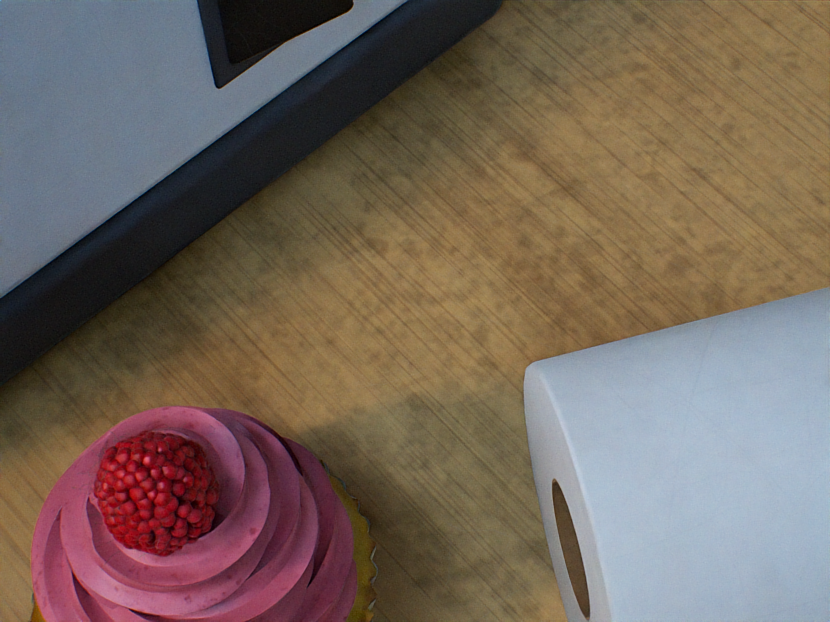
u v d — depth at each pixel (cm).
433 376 44.9
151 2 40.4
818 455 35.9
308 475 39.3
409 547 42.6
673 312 45.7
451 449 43.9
